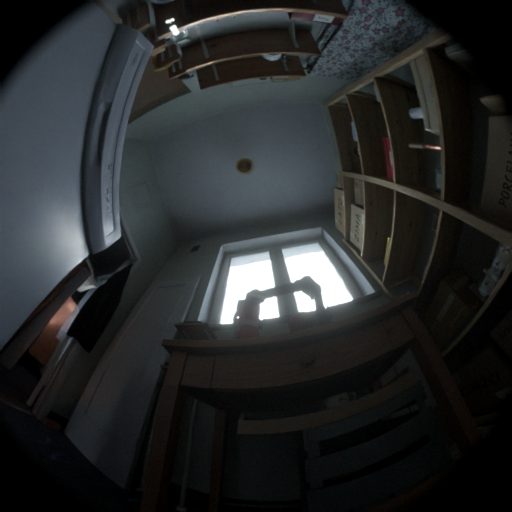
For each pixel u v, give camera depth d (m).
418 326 0.276
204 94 1.109
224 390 0.347
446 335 0.333
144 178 1.911
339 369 0.307
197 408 0.629
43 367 0.566
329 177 2.239
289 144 2.037
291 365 0.361
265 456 0.347
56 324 1.044
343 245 1.713
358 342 0.349
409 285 0.933
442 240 0.407
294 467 0.264
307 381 0.312
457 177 0.237
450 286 0.362
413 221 0.744
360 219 1.289
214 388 0.341
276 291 0.867
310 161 2.144
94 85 0.095
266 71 0.653
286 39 0.310
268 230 2.493
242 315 0.539
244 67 0.636
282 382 0.325
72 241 0.234
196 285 1.591
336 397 0.304
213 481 0.199
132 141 1.526
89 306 0.867
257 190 2.414
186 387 0.369
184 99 1.088
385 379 0.491
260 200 2.488
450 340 0.293
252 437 0.456
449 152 0.200
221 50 0.378
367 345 0.329
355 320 0.376
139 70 0.155
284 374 0.343
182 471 0.234
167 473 0.106
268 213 2.585
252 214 2.600
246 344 0.410
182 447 0.370
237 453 0.376
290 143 2.028
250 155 2.152
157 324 1.171
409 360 0.490
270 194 2.437
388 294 0.922
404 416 0.155
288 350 0.403
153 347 0.949
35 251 0.120
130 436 0.314
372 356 0.295
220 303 1.613
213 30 0.248
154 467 0.106
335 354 0.348
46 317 0.660
